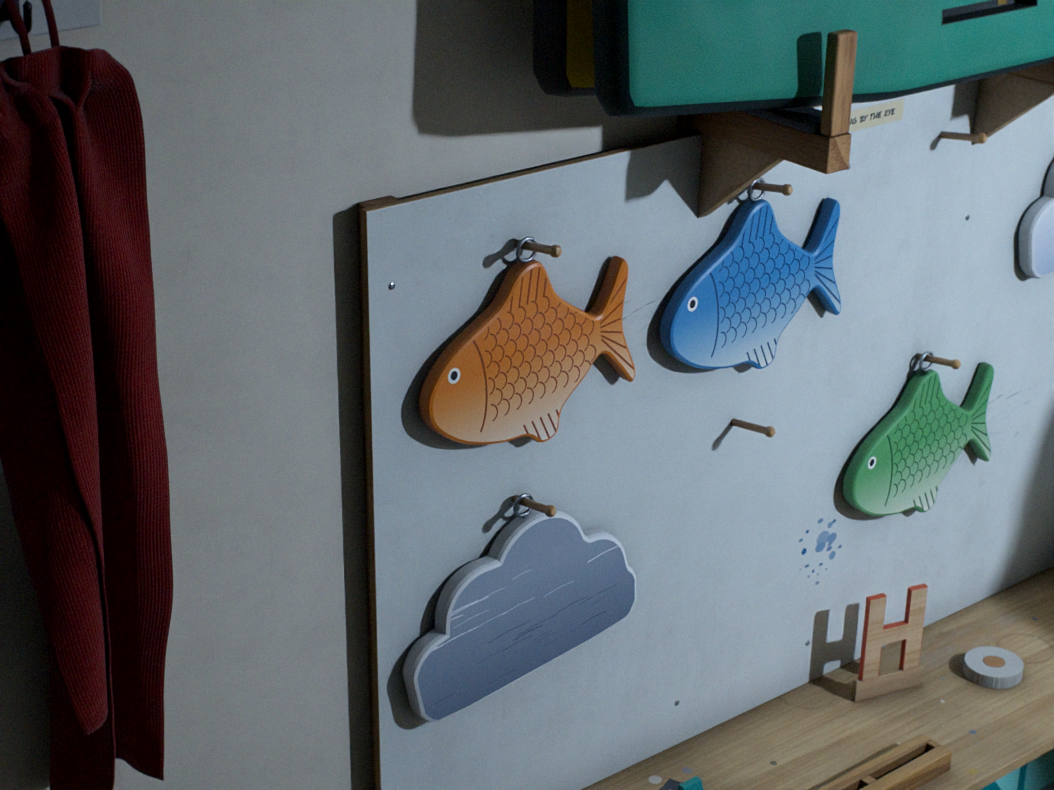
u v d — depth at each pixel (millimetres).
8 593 1912
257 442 2043
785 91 2075
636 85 1940
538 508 2230
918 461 2715
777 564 2635
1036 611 2967
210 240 1920
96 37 1767
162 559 1912
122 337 1778
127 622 1952
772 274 2384
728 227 2343
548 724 2448
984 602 2990
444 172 2077
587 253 2209
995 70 2293
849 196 2465
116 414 1817
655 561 2471
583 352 2224
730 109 2054
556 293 2199
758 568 2611
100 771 1964
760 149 2175
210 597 2074
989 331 2762
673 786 2495
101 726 1933
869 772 2526
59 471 1764
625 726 2547
